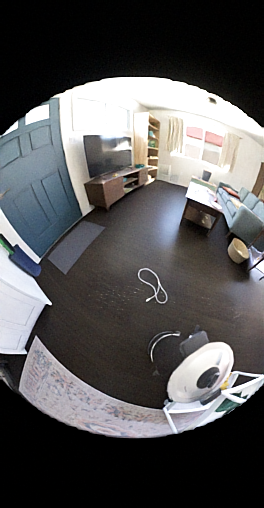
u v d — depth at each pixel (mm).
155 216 1413
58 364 398
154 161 2160
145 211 1485
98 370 447
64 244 1133
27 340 436
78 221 1395
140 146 1410
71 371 391
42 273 903
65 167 758
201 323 653
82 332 627
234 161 965
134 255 1038
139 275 919
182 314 716
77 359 479
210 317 670
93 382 364
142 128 1001
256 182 883
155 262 992
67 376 342
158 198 1771
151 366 486
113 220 1363
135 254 1045
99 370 449
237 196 1352
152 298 804
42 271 918
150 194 1874
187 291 824
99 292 828
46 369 313
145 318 714
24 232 688
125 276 914
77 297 792
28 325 451
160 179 2596
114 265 975
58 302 747
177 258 1016
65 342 551
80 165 916
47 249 1081
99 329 656
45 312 671
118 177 1191
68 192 1018
